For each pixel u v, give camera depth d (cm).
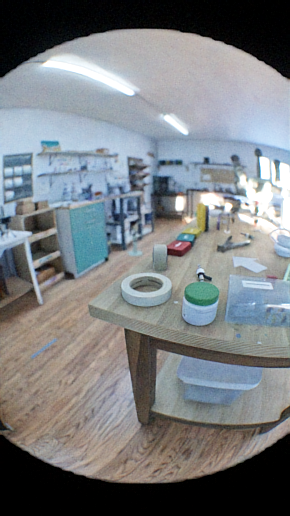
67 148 252.0
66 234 221.5
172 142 509.1
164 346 47.8
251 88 119.0
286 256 64.1
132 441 63.4
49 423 66.1
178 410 65.2
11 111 137.3
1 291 146.4
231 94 157.1
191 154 500.7
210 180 503.5
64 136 238.8
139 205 358.1
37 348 127.6
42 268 232.0
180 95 192.6
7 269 200.0
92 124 283.3
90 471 31.5
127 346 52.3
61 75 104.5
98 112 255.1
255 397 61.8
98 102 210.4
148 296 41.7
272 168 422.3
